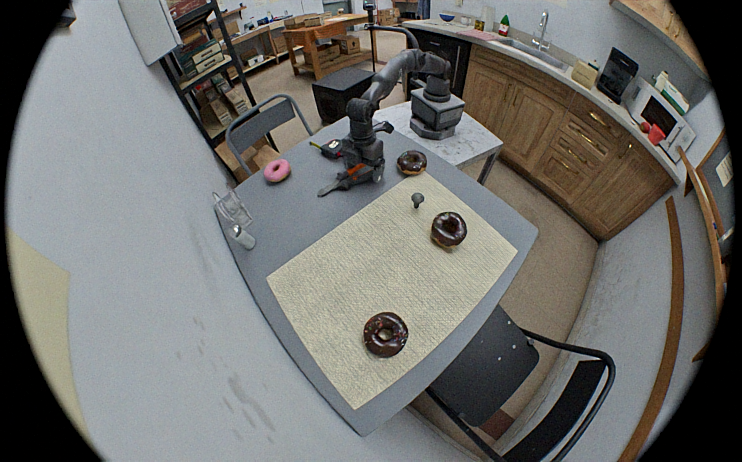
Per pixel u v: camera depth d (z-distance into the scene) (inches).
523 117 45.32
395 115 42.73
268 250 19.47
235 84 128.67
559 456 4.63
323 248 19.06
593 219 40.68
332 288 17.02
